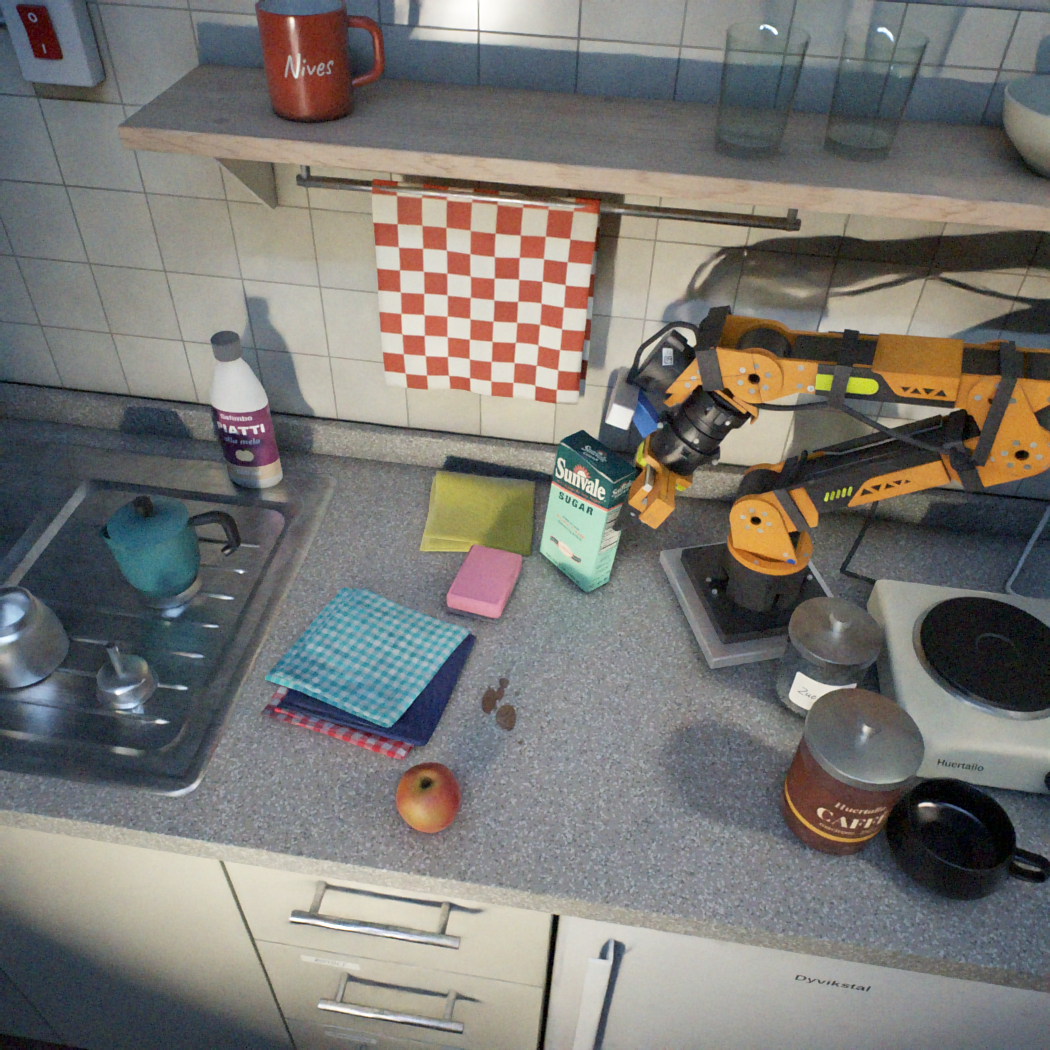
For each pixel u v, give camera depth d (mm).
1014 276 1006
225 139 837
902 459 877
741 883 856
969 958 811
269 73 843
